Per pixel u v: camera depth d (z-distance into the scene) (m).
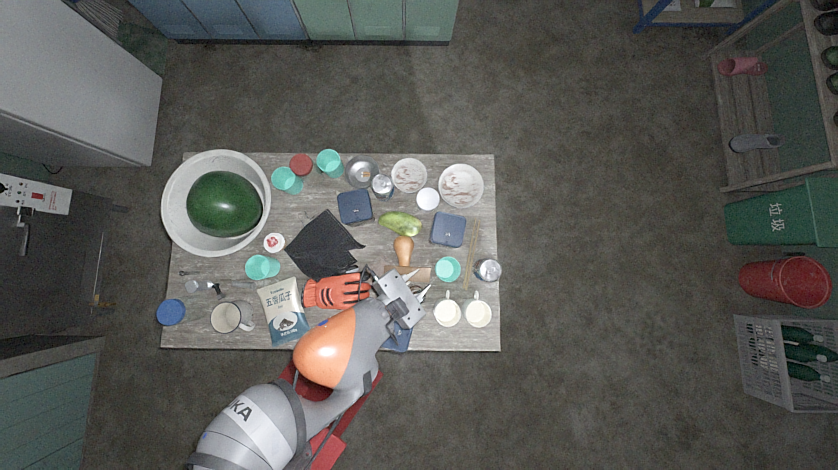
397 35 1.884
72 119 1.421
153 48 2.021
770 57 1.889
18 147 1.568
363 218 0.995
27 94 1.251
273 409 0.513
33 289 1.351
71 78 1.415
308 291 1.033
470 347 1.046
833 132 1.390
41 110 1.300
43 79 1.306
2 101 1.174
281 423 0.508
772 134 1.800
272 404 0.518
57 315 1.445
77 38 1.439
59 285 1.452
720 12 1.942
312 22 1.789
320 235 1.076
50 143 1.512
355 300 1.031
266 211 1.007
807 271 1.648
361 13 1.722
